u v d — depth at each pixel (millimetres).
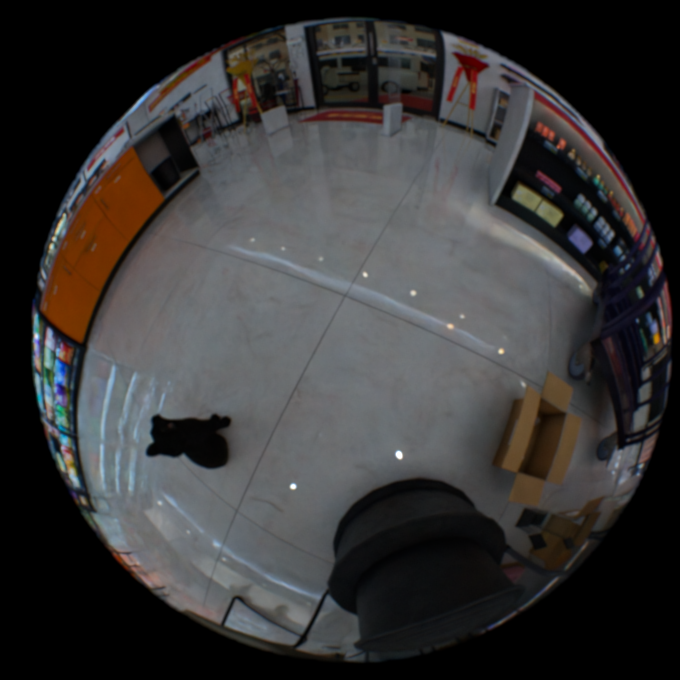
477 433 511
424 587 137
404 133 1204
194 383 596
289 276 708
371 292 670
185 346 644
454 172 944
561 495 369
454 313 634
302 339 629
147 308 726
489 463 476
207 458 419
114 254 777
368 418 547
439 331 617
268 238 783
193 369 613
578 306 623
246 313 670
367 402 561
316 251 740
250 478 496
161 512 412
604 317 374
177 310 700
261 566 378
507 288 659
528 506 394
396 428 534
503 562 309
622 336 315
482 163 1035
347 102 1599
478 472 471
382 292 668
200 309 691
